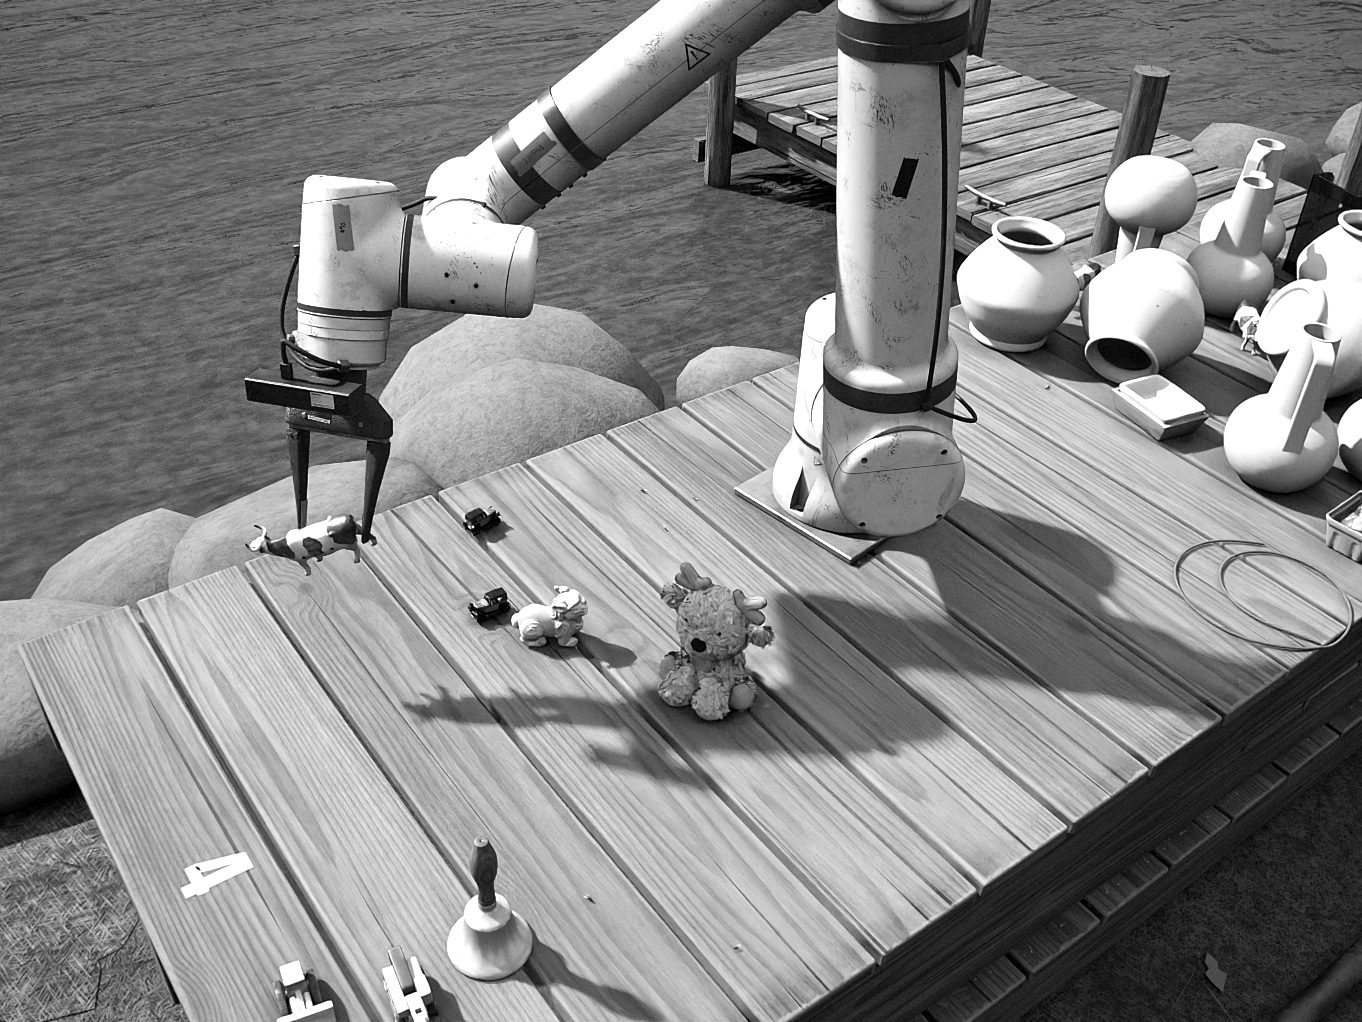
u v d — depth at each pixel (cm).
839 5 125.4
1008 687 155.2
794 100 475.1
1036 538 179.2
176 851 130.5
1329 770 205.1
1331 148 525.8
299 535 141.8
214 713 146.1
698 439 195.5
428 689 150.9
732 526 178.5
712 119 474.2
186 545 231.5
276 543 142.2
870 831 136.8
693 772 142.5
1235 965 186.8
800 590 168.2
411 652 155.8
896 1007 146.2
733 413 201.7
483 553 171.6
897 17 120.3
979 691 154.5
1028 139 454.1
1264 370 220.7
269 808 135.6
